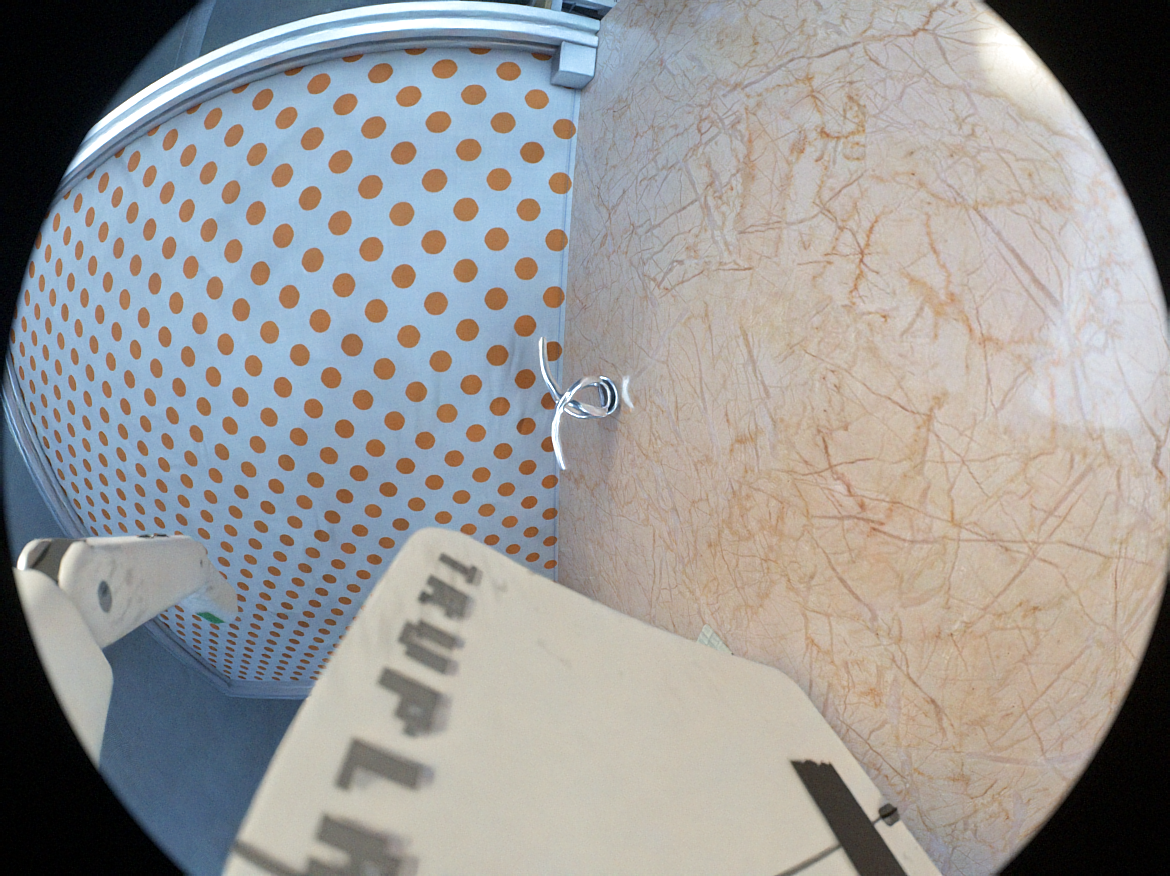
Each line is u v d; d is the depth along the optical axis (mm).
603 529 360
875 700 85
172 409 206
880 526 94
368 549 430
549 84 222
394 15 102
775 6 52
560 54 183
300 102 133
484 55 180
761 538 154
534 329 371
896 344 81
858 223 80
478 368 370
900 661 79
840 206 84
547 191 292
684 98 130
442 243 283
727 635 183
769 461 145
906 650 77
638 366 245
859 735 87
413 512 431
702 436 190
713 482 186
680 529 223
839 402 107
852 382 100
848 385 102
